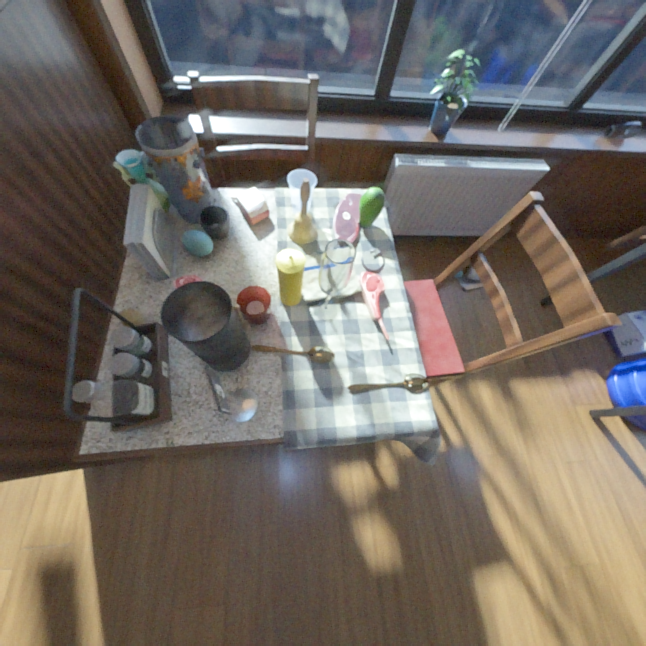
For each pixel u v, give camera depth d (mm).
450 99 1015
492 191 1285
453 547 1079
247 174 1249
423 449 575
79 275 732
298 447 520
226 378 545
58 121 677
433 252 1675
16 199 567
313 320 610
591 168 1329
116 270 891
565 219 1661
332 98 1121
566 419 1324
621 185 1439
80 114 751
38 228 615
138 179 601
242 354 514
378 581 1018
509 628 994
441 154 1214
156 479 1089
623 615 1037
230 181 1278
